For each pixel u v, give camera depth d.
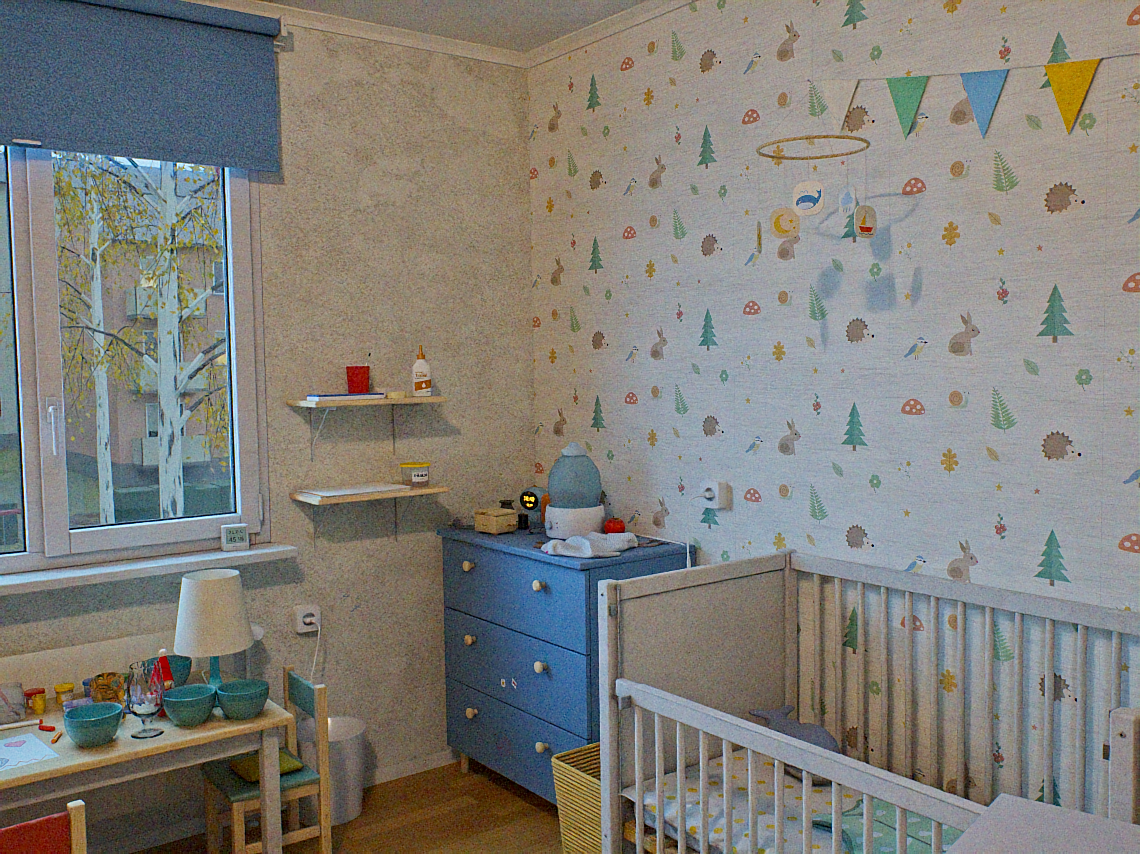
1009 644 2.392
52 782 2.362
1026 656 2.360
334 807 3.195
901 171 2.557
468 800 3.374
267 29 3.073
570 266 3.632
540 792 3.161
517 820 3.222
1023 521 2.350
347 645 3.438
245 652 3.180
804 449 2.842
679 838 2.317
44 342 2.843
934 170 2.485
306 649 3.353
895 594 2.631
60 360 2.869
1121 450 2.171
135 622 3.035
